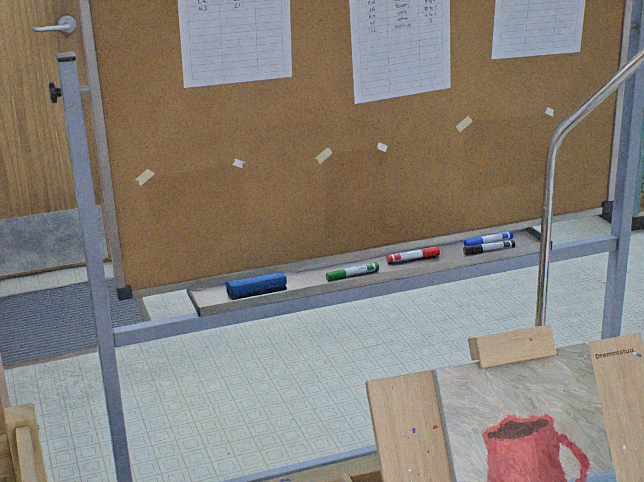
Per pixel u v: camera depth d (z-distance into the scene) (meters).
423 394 1.202
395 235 2.180
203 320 2.092
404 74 2.040
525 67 2.131
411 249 2.342
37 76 3.782
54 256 4.074
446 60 2.061
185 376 3.319
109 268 4.112
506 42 2.092
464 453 1.186
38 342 3.552
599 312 3.634
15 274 4.048
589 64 2.183
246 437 2.990
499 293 3.796
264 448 2.937
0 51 3.703
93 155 3.971
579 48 2.158
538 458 1.204
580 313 3.631
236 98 1.938
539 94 2.169
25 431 1.325
